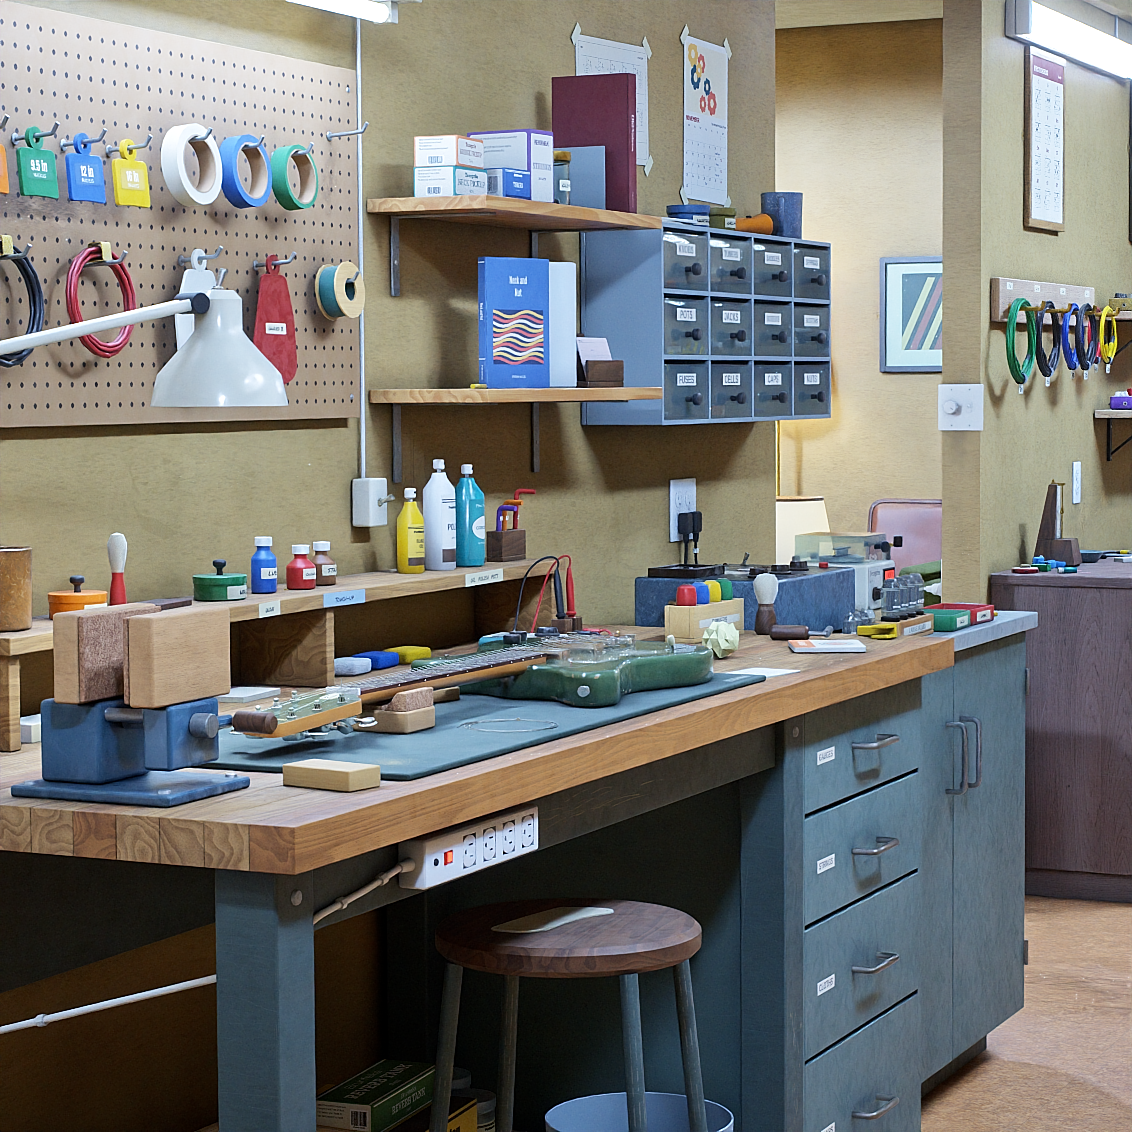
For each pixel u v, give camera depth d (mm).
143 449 3488
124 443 3450
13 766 2916
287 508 3808
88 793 2658
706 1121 3803
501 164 4152
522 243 4450
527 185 4103
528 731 3118
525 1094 4041
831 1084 3961
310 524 3865
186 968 3605
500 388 4139
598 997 3979
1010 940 5189
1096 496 7786
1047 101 7177
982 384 6744
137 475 3477
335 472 3925
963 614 4882
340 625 3948
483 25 4309
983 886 5021
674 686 3544
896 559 9712
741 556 5345
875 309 10002
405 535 3968
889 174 9946
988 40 6745
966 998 4941
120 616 2713
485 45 4317
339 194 3875
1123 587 6698
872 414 10032
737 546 5325
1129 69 7758
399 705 3099
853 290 10034
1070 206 7465
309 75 3793
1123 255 8002
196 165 3544
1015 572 6839
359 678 3764
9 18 3183
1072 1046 5321
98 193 3287
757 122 5370
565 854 3988
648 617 4628
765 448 5448
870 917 4100
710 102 5146
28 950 3211
